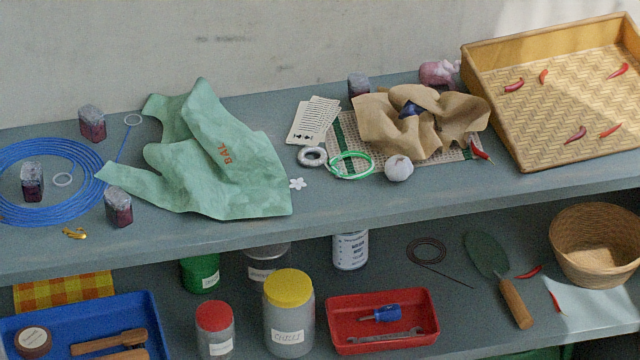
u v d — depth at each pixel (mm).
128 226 2858
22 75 3032
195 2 3013
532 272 3281
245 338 3168
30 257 2801
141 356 3077
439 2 3131
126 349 3147
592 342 3677
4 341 3165
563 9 3206
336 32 3124
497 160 2980
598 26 3198
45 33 2986
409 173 2928
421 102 2992
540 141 3013
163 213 2882
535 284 3271
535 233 3384
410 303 3230
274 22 3079
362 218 2867
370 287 3270
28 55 3008
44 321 3197
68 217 2877
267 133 3047
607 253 3327
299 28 3100
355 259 3268
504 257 3305
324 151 2981
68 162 2991
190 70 3106
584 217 3340
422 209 2884
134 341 3120
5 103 3063
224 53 3099
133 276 3302
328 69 3174
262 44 3104
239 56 3110
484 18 3178
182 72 3105
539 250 3345
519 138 3020
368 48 3164
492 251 3331
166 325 3197
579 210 3331
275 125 3065
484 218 3421
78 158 2994
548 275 3290
